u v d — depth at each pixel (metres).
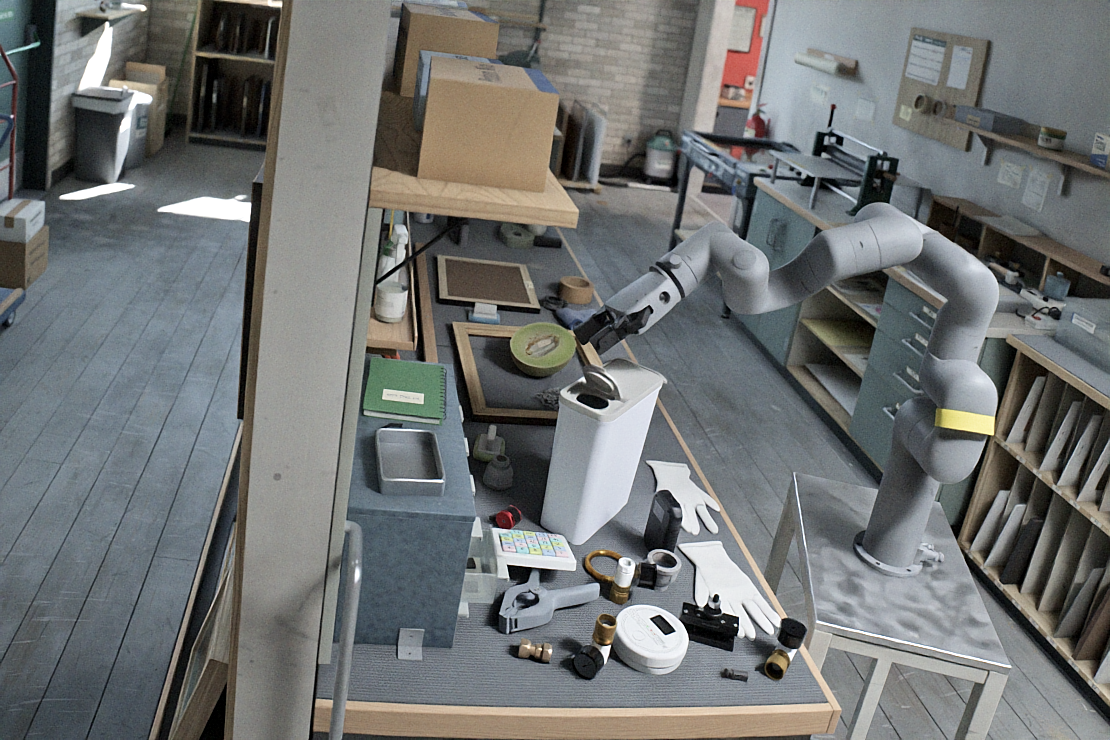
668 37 7.909
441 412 1.346
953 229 3.630
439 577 1.124
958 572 1.382
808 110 5.610
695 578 1.352
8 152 5.047
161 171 6.207
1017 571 2.526
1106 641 2.202
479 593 1.163
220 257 4.770
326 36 0.876
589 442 1.387
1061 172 3.290
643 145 8.058
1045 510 2.554
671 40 7.916
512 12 7.689
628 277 5.370
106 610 2.128
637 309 1.325
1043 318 2.748
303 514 0.963
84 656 1.964
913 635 1.219
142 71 6.736
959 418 1.251
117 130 5.662
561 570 1.347
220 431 3.085
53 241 4.594
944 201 3.802
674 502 1.386
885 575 1.363
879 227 1.316
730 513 2.974
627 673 1.135
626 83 7.945
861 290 3.793
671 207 7.197
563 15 7.790
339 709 0.971
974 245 3.679
